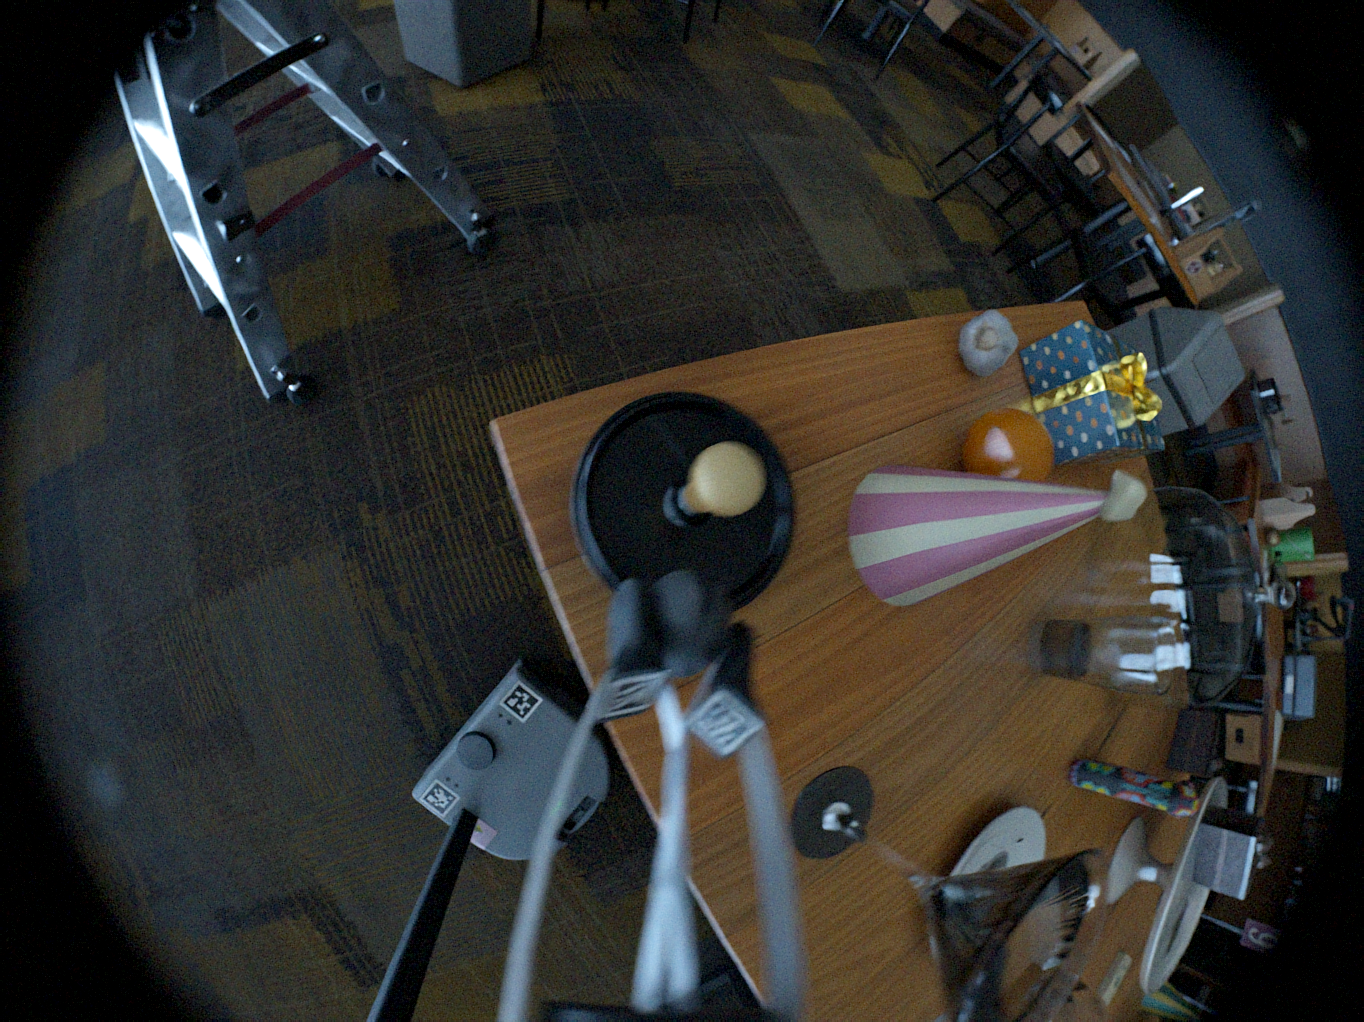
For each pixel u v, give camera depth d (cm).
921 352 33.9
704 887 21.8
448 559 85.2
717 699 12.6
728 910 21.9
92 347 56.9
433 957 66.5
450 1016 63.3
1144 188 123.6
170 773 54.3
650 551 22.1
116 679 52.7
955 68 239.5
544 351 98.3
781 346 29.2
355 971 59.2
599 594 23.0
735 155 129.1
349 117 62.1
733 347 114.2
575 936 77.8
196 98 23.3
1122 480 14.2
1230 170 177.9
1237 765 261.1
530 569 90.3
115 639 54.2
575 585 22.7
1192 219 199.5
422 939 33.5
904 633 28.7
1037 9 225.8
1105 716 37.3
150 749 53.4
